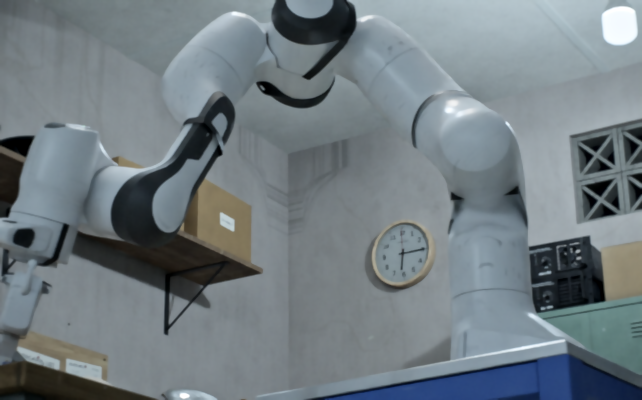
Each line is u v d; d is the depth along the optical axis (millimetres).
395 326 6128
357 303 6276
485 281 1769
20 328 1608
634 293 5096
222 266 5545
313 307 6400
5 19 5137
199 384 5731
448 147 1782
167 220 1715
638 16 5501
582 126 5938
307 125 6455
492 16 5483
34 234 1665
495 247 1785
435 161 1839
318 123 6436
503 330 1722
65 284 5123
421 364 5997
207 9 5395
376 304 6219
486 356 1518
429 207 6229
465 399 1520
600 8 5435
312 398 1646
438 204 6208
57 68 5344
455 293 1795
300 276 6497
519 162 1829
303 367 6325
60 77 5349
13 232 1640
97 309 5255
